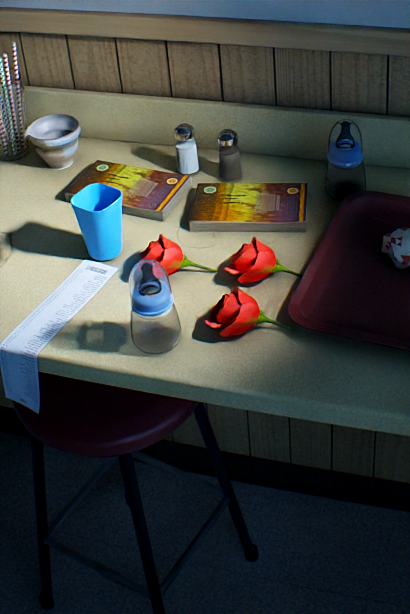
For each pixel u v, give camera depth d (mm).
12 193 1523
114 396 1463
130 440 1407
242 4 1468
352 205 1394
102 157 1602
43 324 1236
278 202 1415
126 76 1596
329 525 1962
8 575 1897
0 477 2136
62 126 1599
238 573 1873
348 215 1375
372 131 1484
